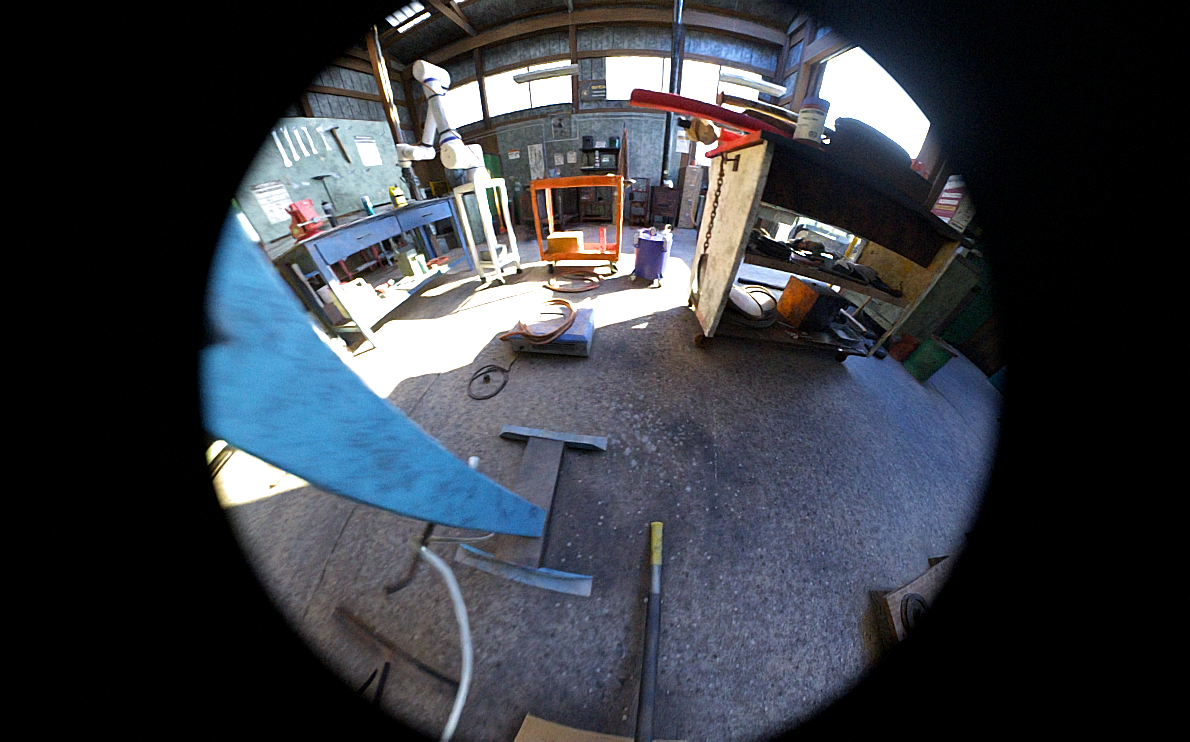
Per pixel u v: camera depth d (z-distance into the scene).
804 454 0.658
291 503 0.408
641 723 0.156
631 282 1.752
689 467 0.674
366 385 0.104
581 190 3.867
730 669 0.252
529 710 0.202
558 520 0.561
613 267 1.836
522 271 2.022
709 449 0.717
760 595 0.369
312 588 0.254
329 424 0.077
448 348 1.147
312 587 0.256
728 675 0.242
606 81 2.597
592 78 2.588
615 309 1.416
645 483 0.643
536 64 2.326
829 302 0.884
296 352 0.059
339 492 0.078
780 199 0.558
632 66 2.354
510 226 1.618
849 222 0.523
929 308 0.805
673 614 0.372
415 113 2.704
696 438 0.752
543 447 0.680
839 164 0.357
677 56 1.785
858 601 0.272
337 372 0.083
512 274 1.976
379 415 0.113
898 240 0.479
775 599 0.352
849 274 0.675
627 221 4.520
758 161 0.466
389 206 1.356
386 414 0.119
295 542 0.323
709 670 0.260
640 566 0.468
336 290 0.825
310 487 0.479
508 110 3.041
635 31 1.844
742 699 0.193
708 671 0.258
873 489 0.496
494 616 0.357
